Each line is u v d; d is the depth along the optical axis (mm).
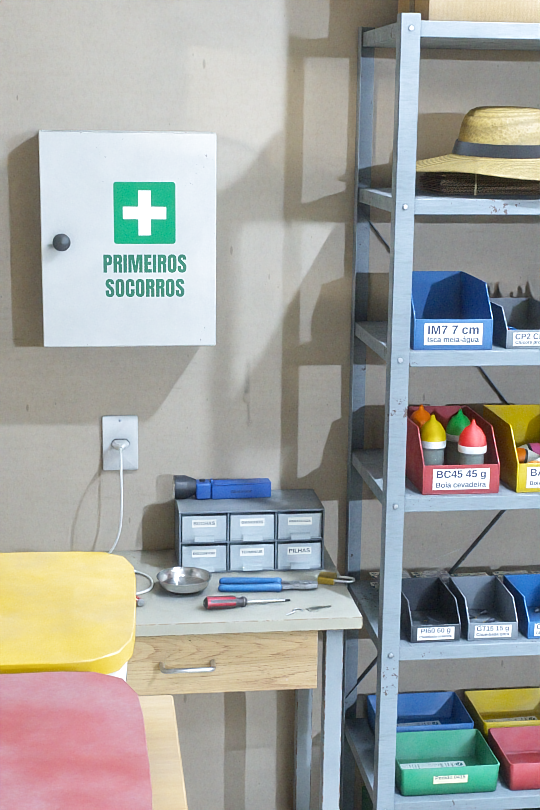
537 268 2889
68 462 2844
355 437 2901
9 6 2637
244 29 2705
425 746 2842
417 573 2947
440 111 2791
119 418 2829
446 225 2843
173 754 904
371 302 2857
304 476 2919
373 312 2863
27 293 2759
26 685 726
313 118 2760
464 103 2794
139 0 2666
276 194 2783
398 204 2406
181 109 2721
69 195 2580
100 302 2630
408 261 2430
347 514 2920
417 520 2975
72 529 2876
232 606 2559
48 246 2595
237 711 3015
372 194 2626
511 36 2373
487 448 2631
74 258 2606
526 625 2648
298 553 2776
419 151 2803
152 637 2515
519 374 2935
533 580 2796
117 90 2697
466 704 3024
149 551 2892
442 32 2356
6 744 658
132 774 629
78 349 2797
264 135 2754
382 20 2736
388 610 2569
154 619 2502
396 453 2504
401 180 2397
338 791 2633
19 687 723
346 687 3022
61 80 2679
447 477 2551
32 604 845
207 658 2539
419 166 2561
